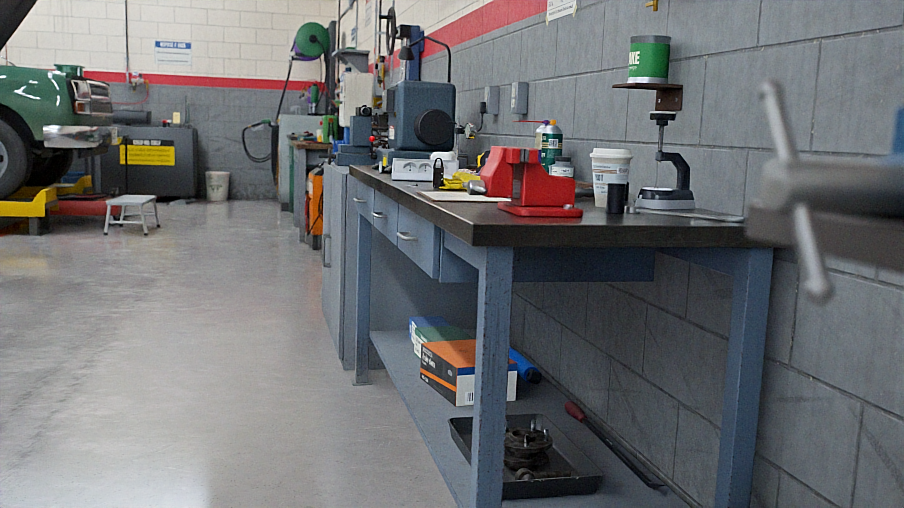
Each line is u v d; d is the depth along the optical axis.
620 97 2.372
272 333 4.198
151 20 10.731
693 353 1.970
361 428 2.929
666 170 2.103
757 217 0.636
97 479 2.440
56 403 3.067
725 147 1.838
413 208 1.971
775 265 1.659
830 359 1.499
